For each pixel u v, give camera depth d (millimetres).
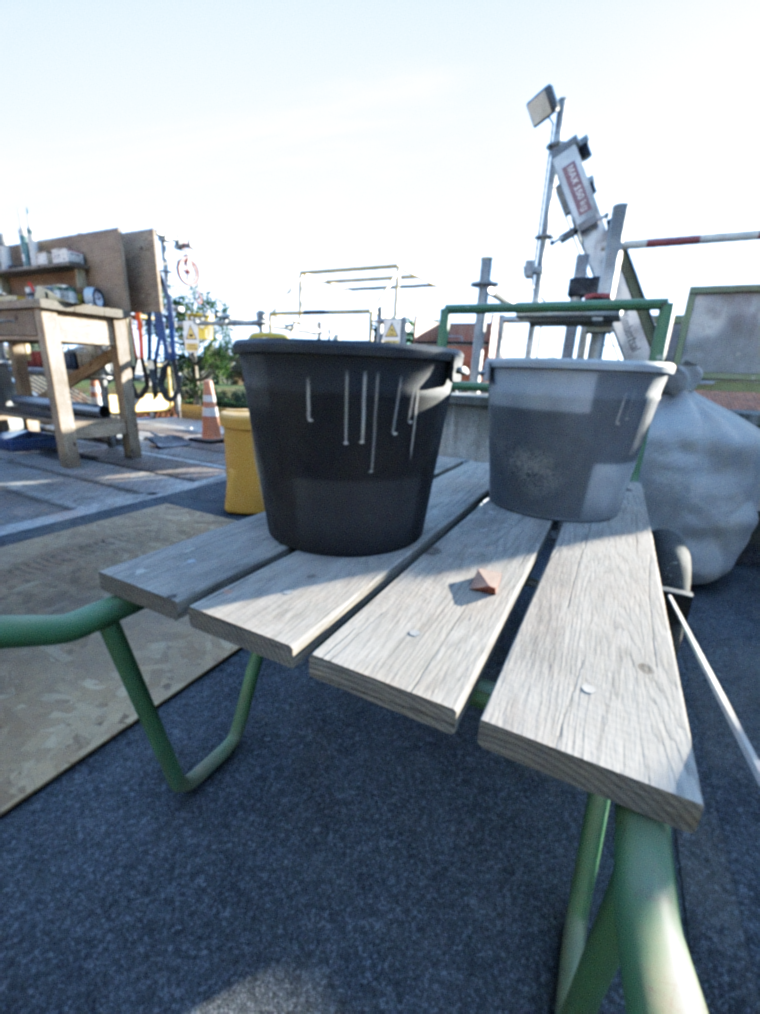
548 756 277
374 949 463
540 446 678
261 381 490
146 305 2634
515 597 471
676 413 1216
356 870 535
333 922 484
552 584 491
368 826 588
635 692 326
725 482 1176
